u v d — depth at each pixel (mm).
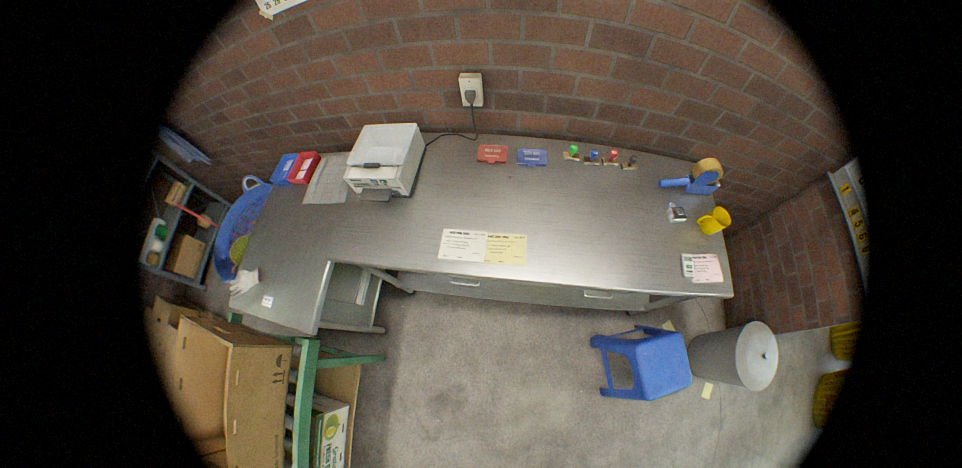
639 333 1416
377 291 1305
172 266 1229
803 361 1235
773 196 978
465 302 1507
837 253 640
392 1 484
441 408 1288
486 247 773
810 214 809
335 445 923
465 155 906
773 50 390
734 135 733
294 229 919
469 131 970
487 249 771
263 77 653
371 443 1198
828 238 697
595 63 629
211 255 1646
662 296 1493
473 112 873
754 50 422
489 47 624
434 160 901
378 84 757
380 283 1329
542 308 1488
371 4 484
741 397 1213
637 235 782
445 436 1229
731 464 1046
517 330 1444
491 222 804
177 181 1310
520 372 1359
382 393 1311
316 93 771
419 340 1427
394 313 1484
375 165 728
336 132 990
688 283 720
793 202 922
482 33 583
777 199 989
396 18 533
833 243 666
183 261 1311
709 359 1120
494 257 761
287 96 764
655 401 1264
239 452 430
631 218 805
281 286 829
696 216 808
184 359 505
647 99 708
